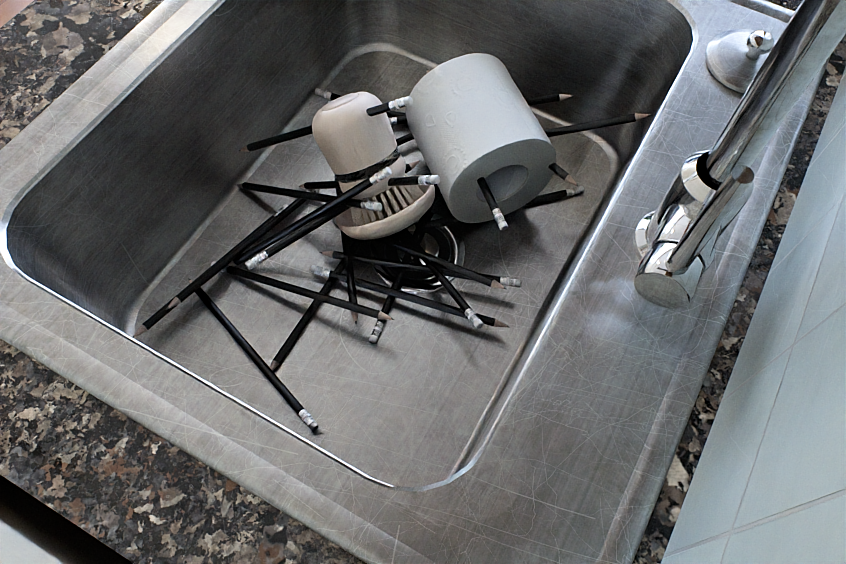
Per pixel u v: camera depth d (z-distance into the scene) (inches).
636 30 24.21
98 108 19.76
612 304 17.38
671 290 15.10
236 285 24.87
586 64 26.30
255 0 23.42
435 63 30.06
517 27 26.60
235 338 23.51
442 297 24.92
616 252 18.09
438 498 15.04
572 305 17.33
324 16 27.48
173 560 14.37
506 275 25.43
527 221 26.56
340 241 25.87
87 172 20.05
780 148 19.82
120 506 14.83
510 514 14.93
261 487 14.96
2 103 19.85
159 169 22.70
